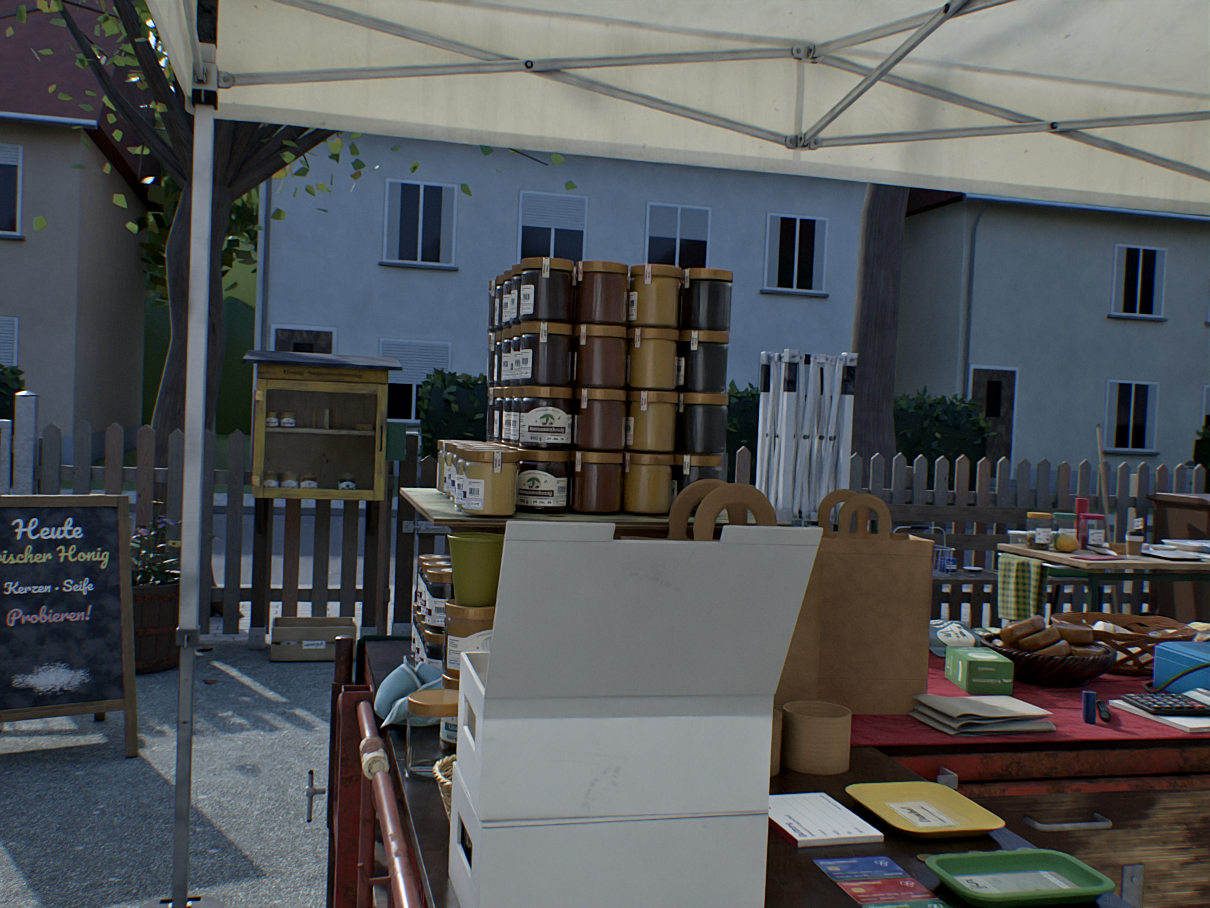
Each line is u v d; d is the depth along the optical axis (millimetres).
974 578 6520
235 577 6080
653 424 1868
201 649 5915
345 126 2817
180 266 6679
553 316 1831
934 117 3195
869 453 8074
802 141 3027
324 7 2766
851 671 1898
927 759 1750
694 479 1894
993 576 6646
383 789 1378
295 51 2780
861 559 1892
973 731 1794
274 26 2766
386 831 1252
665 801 1053
